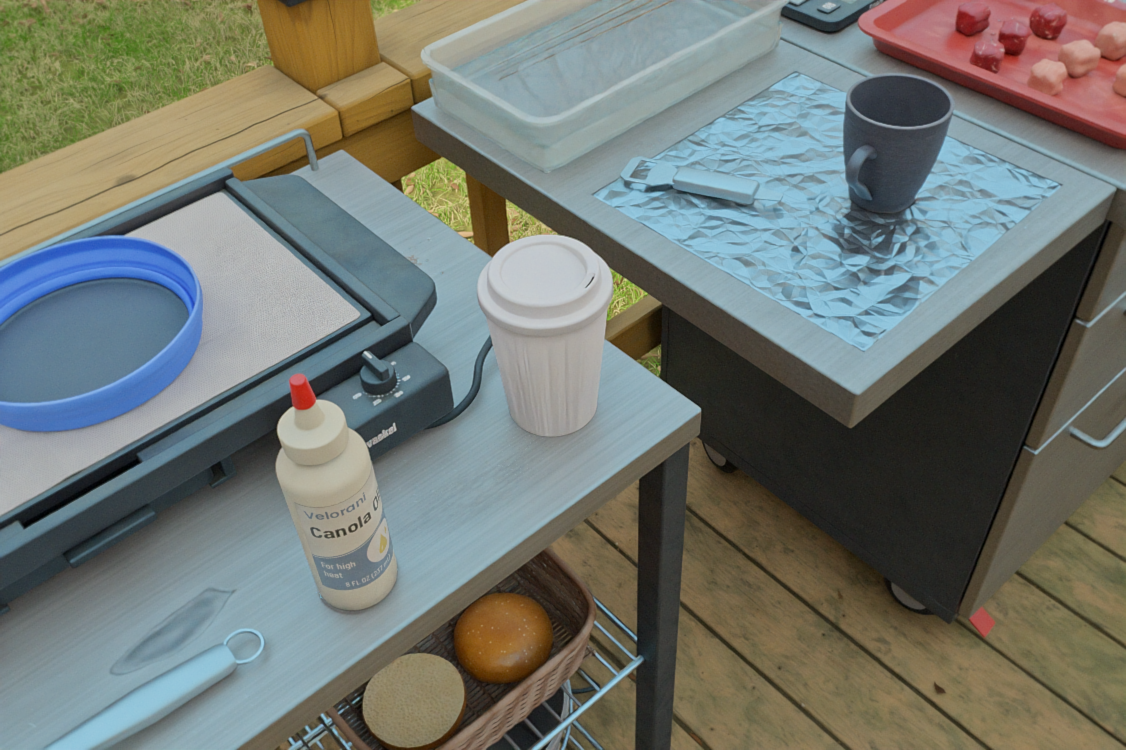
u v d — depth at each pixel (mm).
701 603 1718
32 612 709
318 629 692
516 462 785
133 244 830
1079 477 1505
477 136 1063
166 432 733
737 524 1825
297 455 601
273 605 706
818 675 1621
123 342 785
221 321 805
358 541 651
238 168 1061
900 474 1450
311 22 1093
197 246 871
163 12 4037
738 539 1803
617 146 1040
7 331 802
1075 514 1814
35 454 717
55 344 785
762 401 1608
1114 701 1573
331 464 611
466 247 967
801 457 1604
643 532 921
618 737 1564
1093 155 997
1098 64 1105
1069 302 1108
